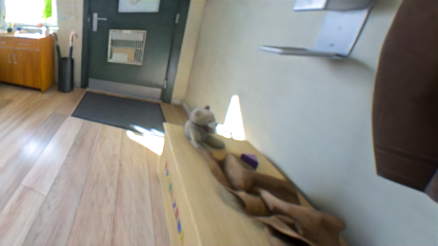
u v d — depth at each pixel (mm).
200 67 1291
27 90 1885
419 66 174
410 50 180
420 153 173
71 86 1845
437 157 166
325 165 447
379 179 353
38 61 1703
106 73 1824
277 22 645
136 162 934
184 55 1478
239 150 619
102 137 1132
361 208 374
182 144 647
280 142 580
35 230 625
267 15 698
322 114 466
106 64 1799
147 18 1533
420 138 173
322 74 477
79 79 1965
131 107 1525
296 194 432
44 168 889
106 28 1705
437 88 166
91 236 610
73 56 1922
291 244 350
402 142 181
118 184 806
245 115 760
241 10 871
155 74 1625
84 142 1084
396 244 323
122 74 1756
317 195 457
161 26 1504
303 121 513
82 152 1001
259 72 706
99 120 1319
